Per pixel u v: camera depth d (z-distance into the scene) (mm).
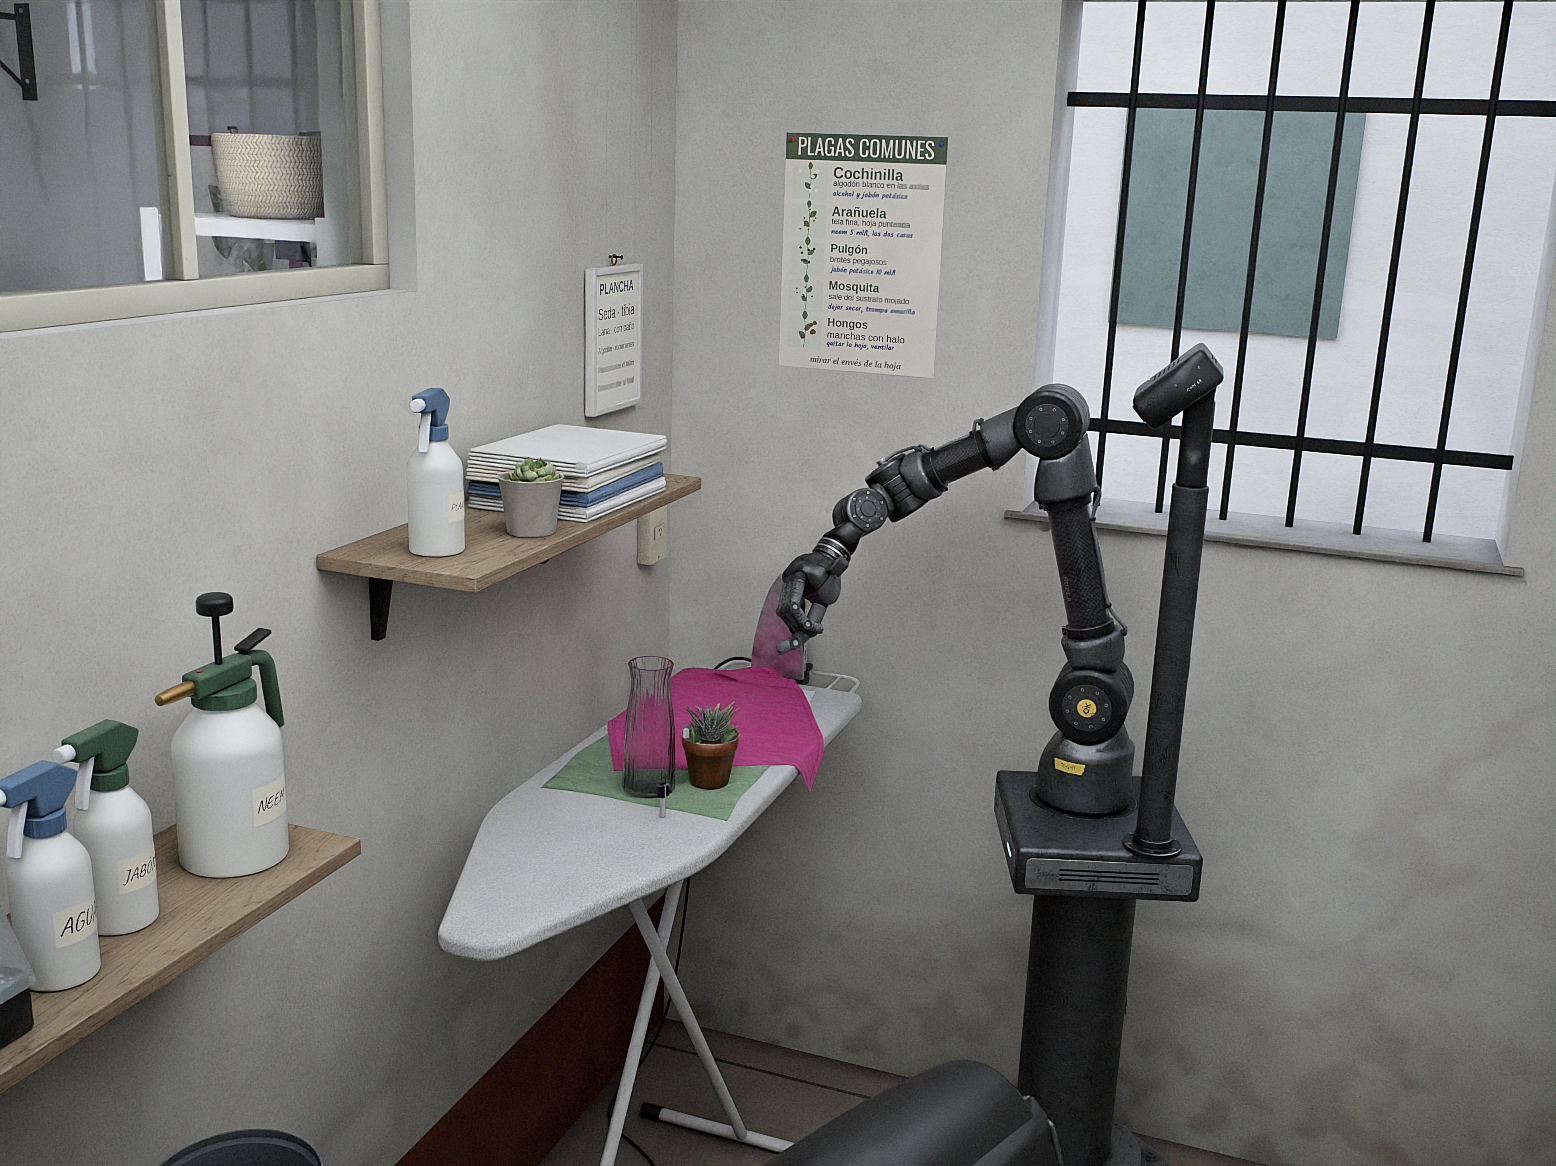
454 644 2305
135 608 1672
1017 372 2688
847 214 2727
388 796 2188
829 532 2420
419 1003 2340
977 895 2961
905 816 2976
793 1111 2991
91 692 1627
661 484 2385
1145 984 2880
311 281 1953
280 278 1896
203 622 1777
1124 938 2520
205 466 1748
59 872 1391
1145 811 2316
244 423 1801
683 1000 2477
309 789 2010
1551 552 2450
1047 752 2472
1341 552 2551
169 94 1695
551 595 2577
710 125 2779
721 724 2291
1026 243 2628
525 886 1993
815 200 2742
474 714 2387
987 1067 1224
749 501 2932
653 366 2842
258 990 1962
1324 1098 2808
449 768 2337
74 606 1590
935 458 2437
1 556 1494
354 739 2092
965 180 2639
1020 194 2612
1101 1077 2576
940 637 2860
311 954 2060
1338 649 2605
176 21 1687
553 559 2568
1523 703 2520
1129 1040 2920
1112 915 2489
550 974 2756
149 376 1648
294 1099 2066
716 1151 2862
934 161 2649
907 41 2618
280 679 1924
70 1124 1678
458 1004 2454
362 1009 2194
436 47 2068
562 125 2414
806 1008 3164
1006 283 2657
